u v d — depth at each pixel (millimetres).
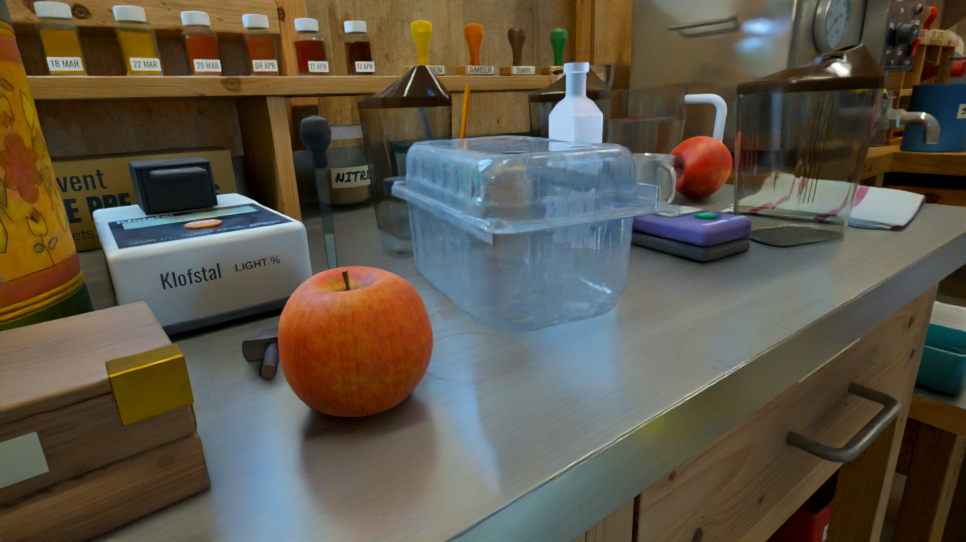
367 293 204
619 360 260
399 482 182
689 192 633
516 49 783
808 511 1074
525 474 183
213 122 724
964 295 1771
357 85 590
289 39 679
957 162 956
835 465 489
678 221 416
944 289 1808
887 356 506
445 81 655
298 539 160
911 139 1013
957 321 845
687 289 350
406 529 162
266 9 654
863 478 637
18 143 273
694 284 359
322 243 506
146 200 368
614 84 1038
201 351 288
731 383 249
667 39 902
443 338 292
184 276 295
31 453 149
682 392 230
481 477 183
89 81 451
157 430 168
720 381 242
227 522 167
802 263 394
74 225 502
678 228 413
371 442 204
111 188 512
